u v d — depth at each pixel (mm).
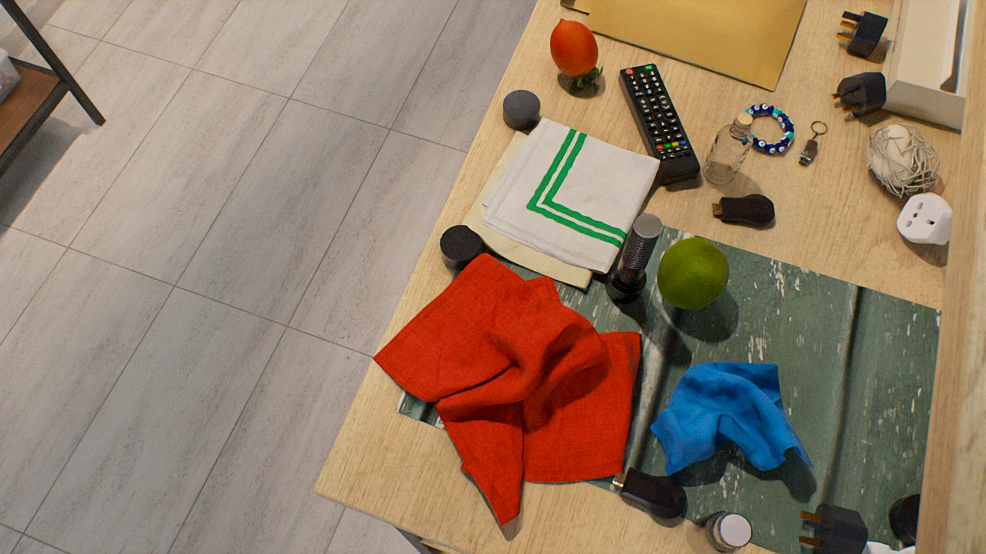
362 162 1938
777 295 781
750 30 894
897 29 908
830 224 820
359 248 1827
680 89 903
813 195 836
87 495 1571
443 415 722
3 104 1797
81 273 1800
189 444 1617
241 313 1752
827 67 917
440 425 722
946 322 291
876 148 826
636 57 925
